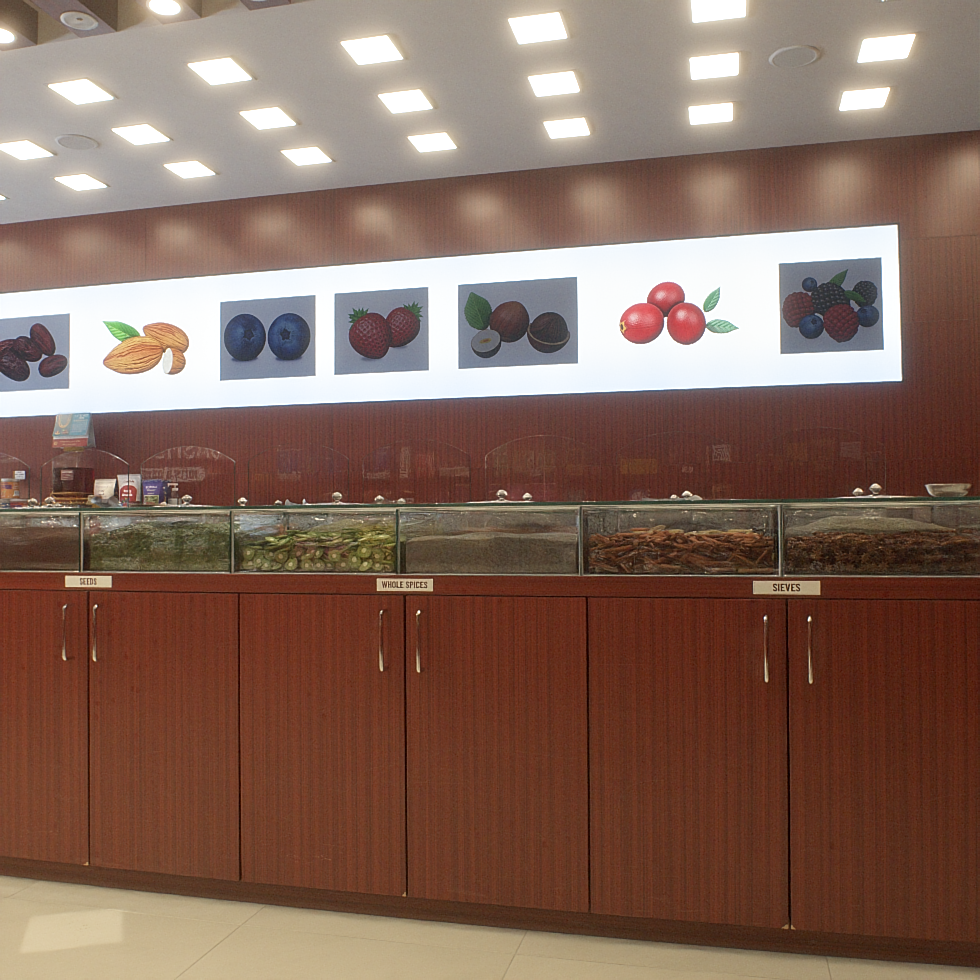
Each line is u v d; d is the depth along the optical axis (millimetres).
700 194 5056
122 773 2305
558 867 2047
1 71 4046
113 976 1878
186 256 5778
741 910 1954
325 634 2189
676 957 1955
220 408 5687
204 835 2248
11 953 1975
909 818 1882
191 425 5737
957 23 3707
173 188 5519
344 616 2179
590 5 3592
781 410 4928
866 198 4855
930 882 1869
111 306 5894
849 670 1918
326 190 5570
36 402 6006
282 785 2204
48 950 1992
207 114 4524
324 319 5550
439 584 2127
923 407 4764
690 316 5052
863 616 1914
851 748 1912
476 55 3979
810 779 1929
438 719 2119
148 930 2098
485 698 2095
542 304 5244
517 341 5272
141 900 2269
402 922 2143
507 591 2090
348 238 5528
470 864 2093
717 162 5039
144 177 5336
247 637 2235
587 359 5176
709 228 5040
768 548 1993
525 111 4532
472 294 5341
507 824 2076
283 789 2203
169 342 5789
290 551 2258
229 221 5715
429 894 2113
